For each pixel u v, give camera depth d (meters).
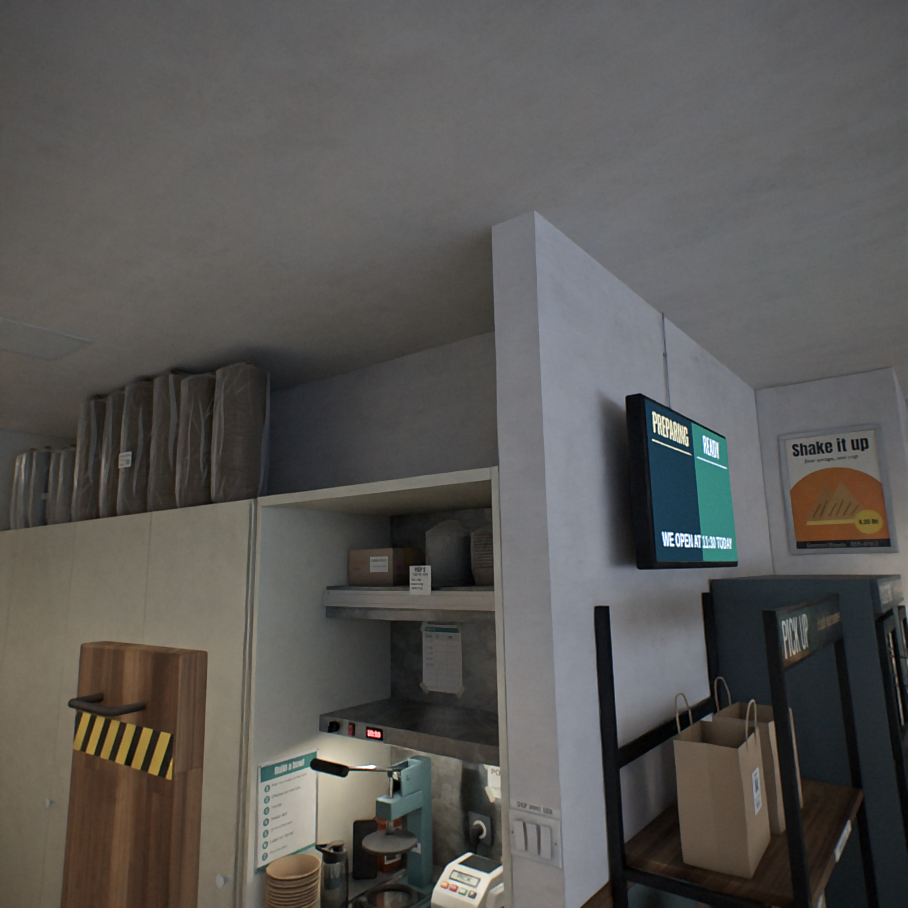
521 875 1.324
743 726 1.528
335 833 2.081
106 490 2.765
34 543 2.992
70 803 0.818
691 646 2.000
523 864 1.324
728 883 1.291
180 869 0.685
